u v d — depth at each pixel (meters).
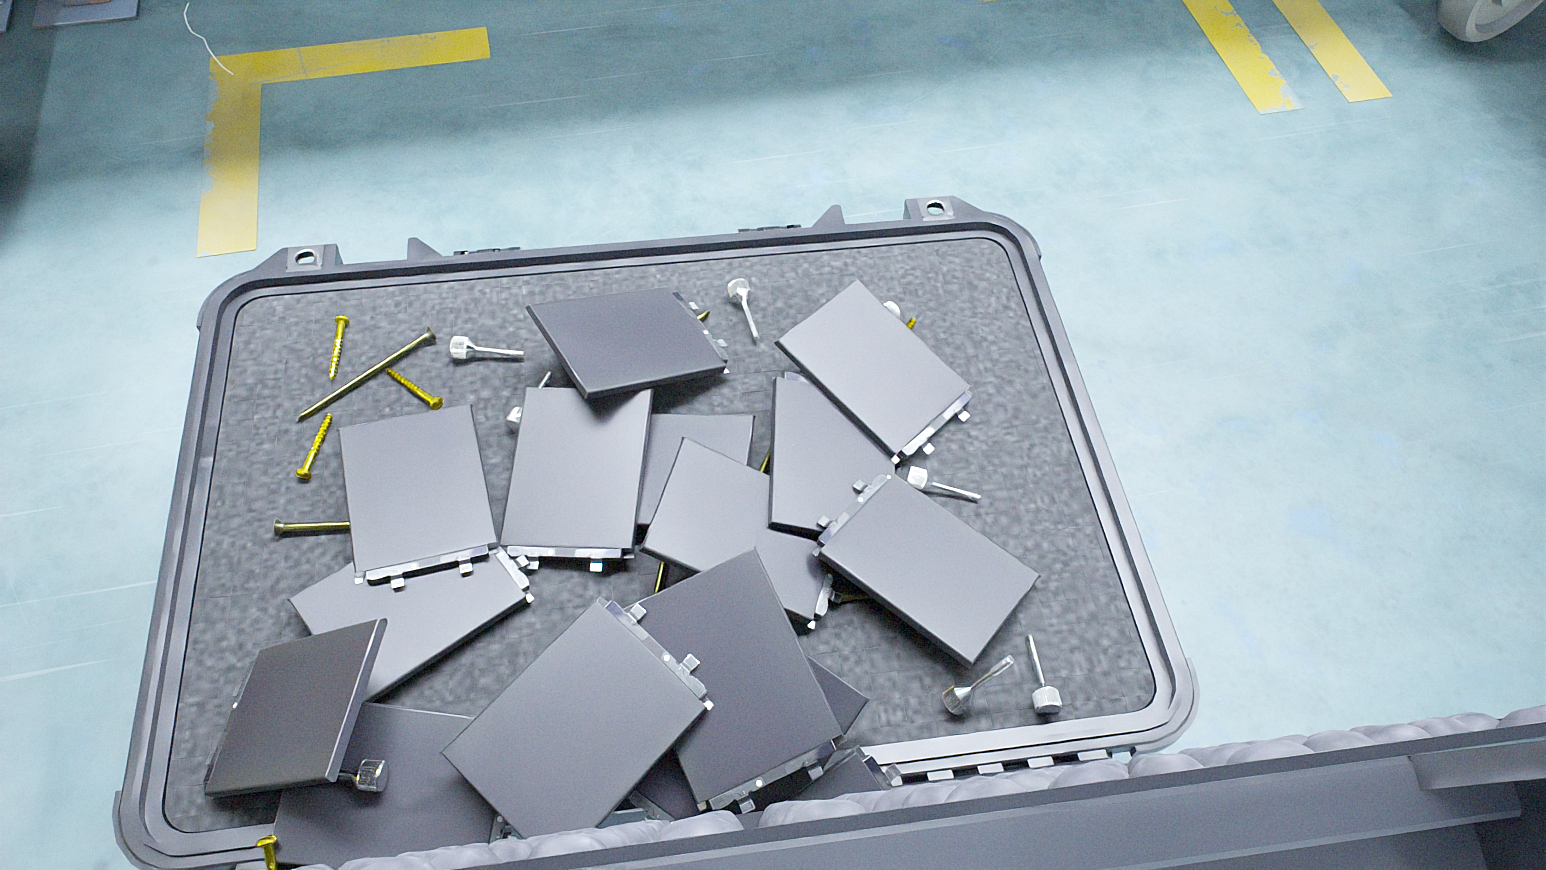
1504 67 0.965
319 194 0.836
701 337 0.606
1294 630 0.667
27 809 0.586
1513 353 0.790
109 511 0.684
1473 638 0.668
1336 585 0.685
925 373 0.598
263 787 0.446
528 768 0.447
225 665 0.508
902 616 0.511
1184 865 0.175
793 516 0.536
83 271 0.788
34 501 0.686
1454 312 0.810
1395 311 0.808
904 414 0.582
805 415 0.570
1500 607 0.680
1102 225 0.846
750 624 0.471
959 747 0.491
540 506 0.546
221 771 0.469
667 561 0.507
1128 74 0.943
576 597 0.532
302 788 0.457
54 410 0.723
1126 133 0.903
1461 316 0.808
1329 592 0.682
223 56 0.917
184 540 0.538
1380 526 0.709
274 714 0.467
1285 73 0.951
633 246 0.647
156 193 0.831
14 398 0.727
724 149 0.877
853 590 0.539
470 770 0.445
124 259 0.795
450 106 0.894
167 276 0.788
